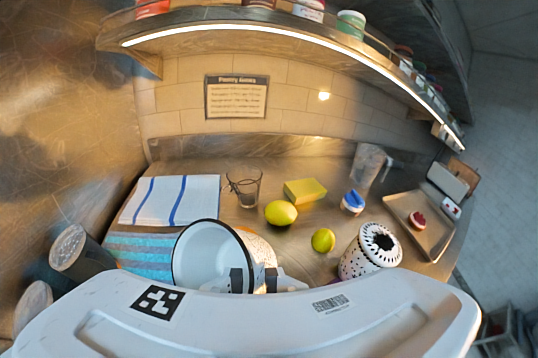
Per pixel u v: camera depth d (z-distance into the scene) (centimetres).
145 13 9.7
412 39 26.2
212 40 24.8
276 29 17.7
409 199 47.2
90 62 9.9
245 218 34.2
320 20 20.3
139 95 34.9
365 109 59.6
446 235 29.5
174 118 45.1
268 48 33.6
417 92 28.8
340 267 22.3
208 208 34.1
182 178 39.9
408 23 19.0
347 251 21.5
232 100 46.8
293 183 43.2
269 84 46.7
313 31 18.2
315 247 28.9
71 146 11.6
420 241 29.1
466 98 33.3
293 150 63.1
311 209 39.0
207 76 39.4
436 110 34.5
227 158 57.3
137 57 18.3
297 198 38.2
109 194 25.4
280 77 45.8
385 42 37.8
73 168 12.6
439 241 27.9
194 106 44.9
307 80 48.0
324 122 60.3
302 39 23.1
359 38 21.9
